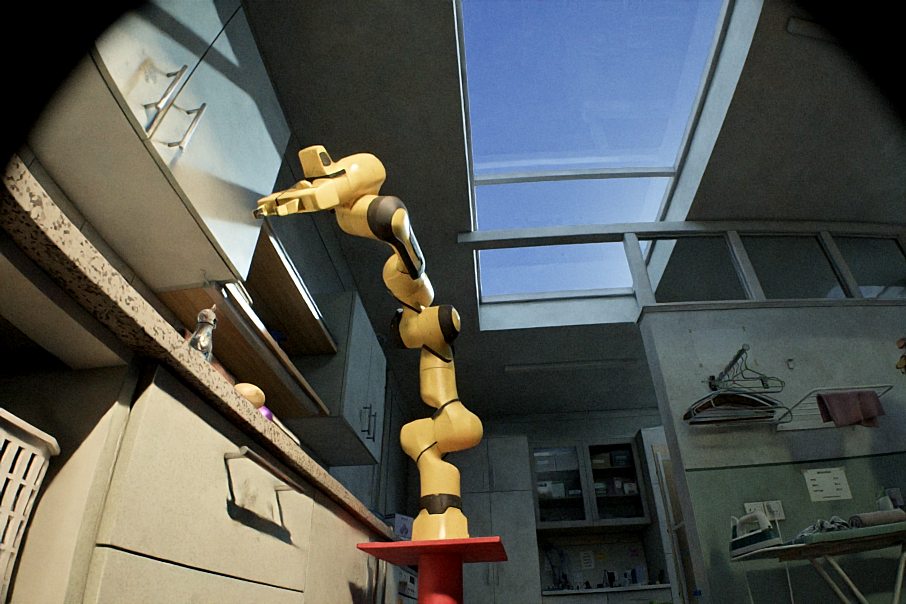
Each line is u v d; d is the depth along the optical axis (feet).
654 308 7.710
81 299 1.290
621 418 16.568
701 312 7.661
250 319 4.446
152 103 2.583
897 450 6.318
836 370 7.003
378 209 3.192
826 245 8.374
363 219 3.283
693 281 10.384
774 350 7.242
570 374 14.138
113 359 1.496
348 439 7.288
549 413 16.616
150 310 1.484
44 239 1.059
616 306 11.997
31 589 1.184
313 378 6.800
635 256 8.421
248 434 2.260
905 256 8.301
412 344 4.428
